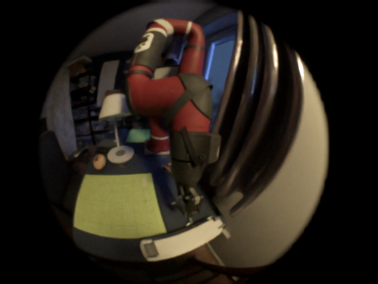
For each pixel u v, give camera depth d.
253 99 0.156
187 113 0.137
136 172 0.409
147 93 0.138
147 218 0.232
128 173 0.388
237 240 0.263
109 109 0.273
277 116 0.144
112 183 0.302
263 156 0.214
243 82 0.208
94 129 1.367
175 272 0.161
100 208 0.181
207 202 0.342
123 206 0.238
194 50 0.196
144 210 0.256
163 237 0.175
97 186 0.251
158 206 0.290
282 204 0.131
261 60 0.089
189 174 0.165
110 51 0.701
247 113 0.179
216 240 0.417
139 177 0.385
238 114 0.200
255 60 0.097
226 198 0.416
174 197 0.342
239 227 0.290
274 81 0.081
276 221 0.121
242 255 0.163
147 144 0.614
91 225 0.100
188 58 0.221
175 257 0.376
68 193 0.178
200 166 0.172
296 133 0.064
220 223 0.216
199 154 0.150
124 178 0.351
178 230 0.219
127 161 0.457
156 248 0.124
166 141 0.608
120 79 1.383
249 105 0.167
